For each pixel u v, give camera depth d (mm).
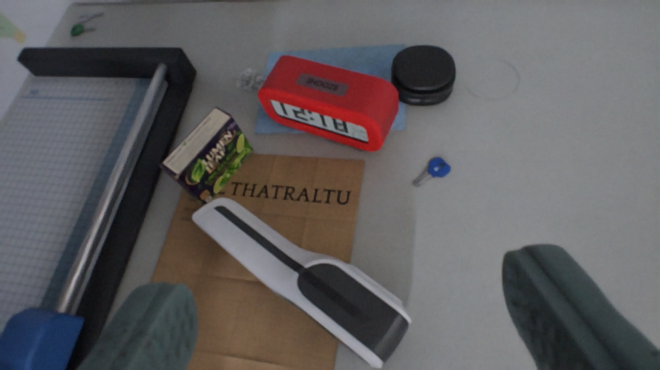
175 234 482
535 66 506
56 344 395
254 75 573
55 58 578
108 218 490
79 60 569
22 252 486
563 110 474
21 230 500
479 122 485
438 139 484
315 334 408
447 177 462
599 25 517
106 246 481
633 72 481
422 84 481
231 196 492
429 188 459
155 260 476
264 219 471
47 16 765
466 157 468
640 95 467
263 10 630
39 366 379
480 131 480
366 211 460
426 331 396
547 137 463
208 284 448
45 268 472
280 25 610
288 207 473
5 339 381
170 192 513
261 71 576
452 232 434
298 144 513
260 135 529
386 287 420
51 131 564
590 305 70
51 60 579
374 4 597
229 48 606
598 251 402
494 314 393
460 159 469
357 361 394
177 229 484
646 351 59
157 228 494
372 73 539
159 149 530
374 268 431
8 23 799
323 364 394
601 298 72
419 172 470
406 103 503
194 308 99
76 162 533
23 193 525
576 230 414
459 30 550
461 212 441
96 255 477
